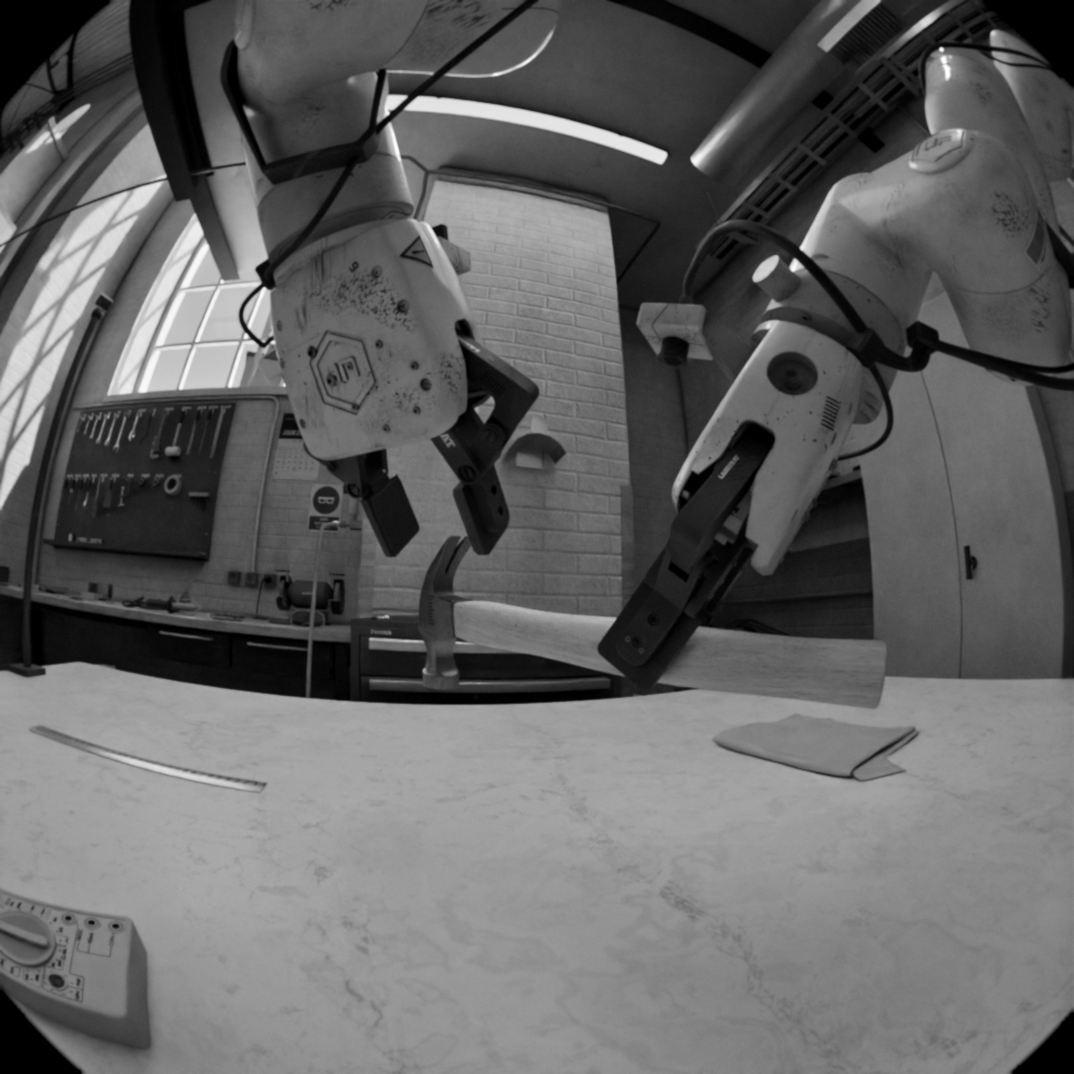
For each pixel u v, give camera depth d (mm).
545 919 183
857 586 1652
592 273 1885
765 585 2270
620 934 166
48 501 1639
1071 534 663
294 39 50
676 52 970
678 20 725
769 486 144
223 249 1922
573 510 1673
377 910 174
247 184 1525
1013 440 655
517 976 133
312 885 183
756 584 2344
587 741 572
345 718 611
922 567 977
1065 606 520
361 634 967
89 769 202
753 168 1608
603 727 650
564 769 456
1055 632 522
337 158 109
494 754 506
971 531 810
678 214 2098
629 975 132
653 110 1351
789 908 161
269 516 2219
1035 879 75
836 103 854
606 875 231
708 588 173
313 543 2284
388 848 250
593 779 422
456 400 175
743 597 2446
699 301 2860
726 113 1096
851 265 138
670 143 1557
